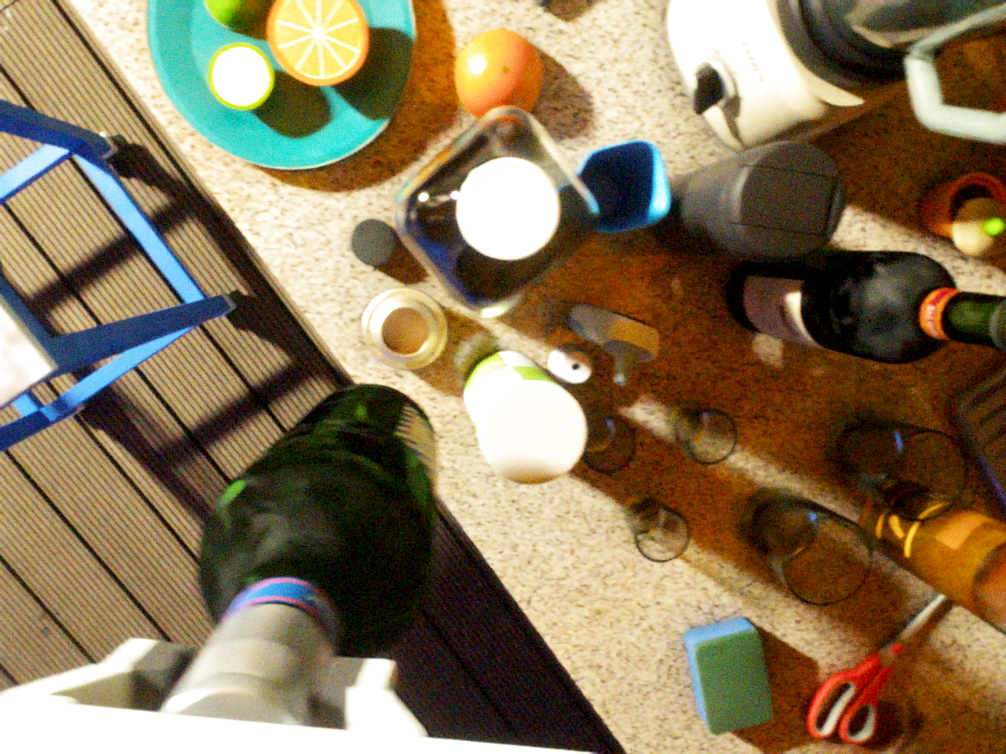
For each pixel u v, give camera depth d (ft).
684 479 2.355
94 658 5.399
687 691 2.472
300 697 0.576
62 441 5.139
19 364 2.397
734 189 1.609
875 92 1.748
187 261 5.029
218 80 1.954
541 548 2.345
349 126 2.055
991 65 2.240
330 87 2.054
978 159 2.282
